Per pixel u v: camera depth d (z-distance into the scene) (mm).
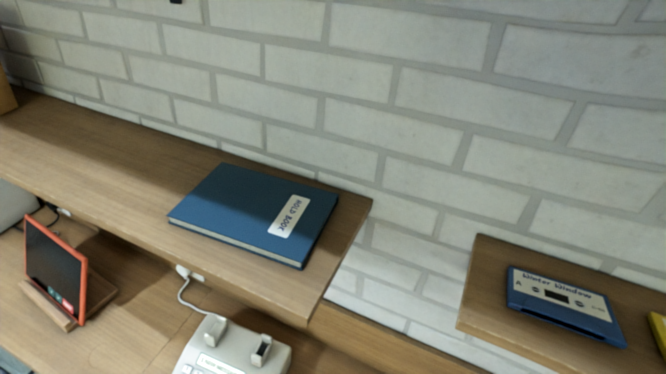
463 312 457
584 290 471
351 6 497
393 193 608
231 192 612
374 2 482
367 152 592
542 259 522
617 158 439
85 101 884
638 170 436
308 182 659
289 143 657
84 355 847
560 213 496
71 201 619
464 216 569
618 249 485
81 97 887
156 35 681
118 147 749
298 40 557
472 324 444
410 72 501
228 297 970
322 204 588
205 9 607
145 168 693
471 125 499
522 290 469
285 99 616
